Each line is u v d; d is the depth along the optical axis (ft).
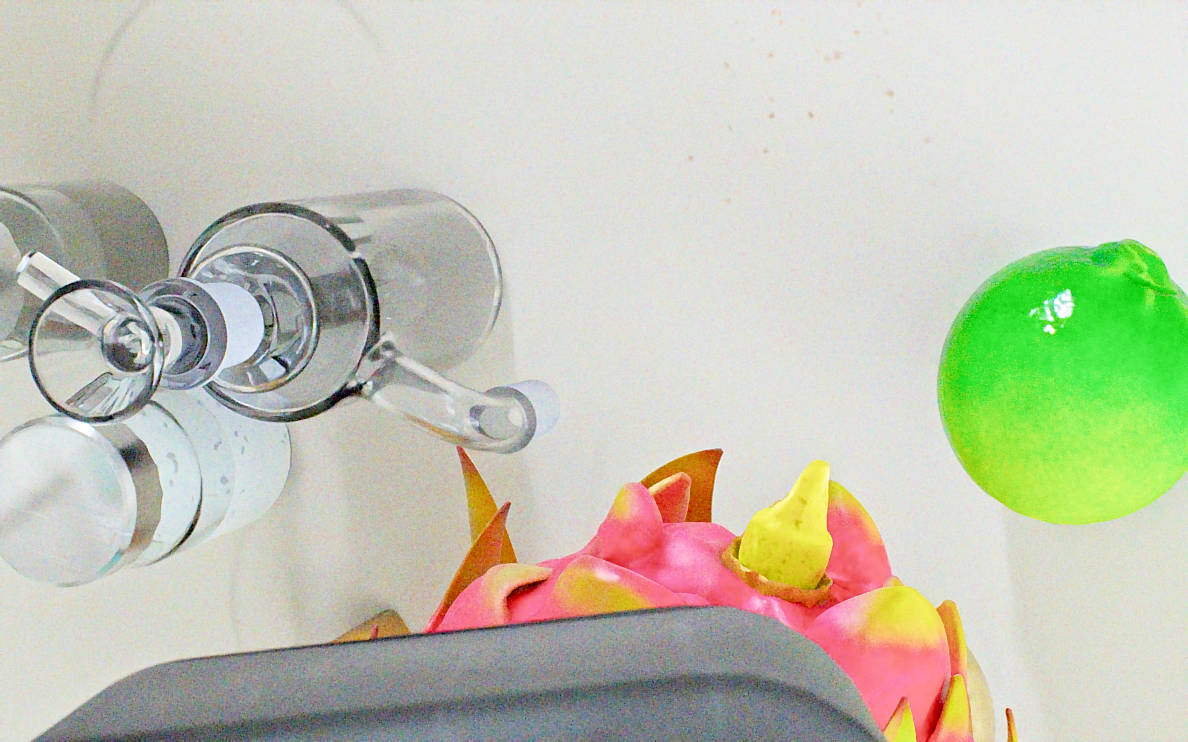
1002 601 1.702
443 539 1.813
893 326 1.703
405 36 1.779
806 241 1.713
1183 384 1.511
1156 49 1.633
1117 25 1.639
